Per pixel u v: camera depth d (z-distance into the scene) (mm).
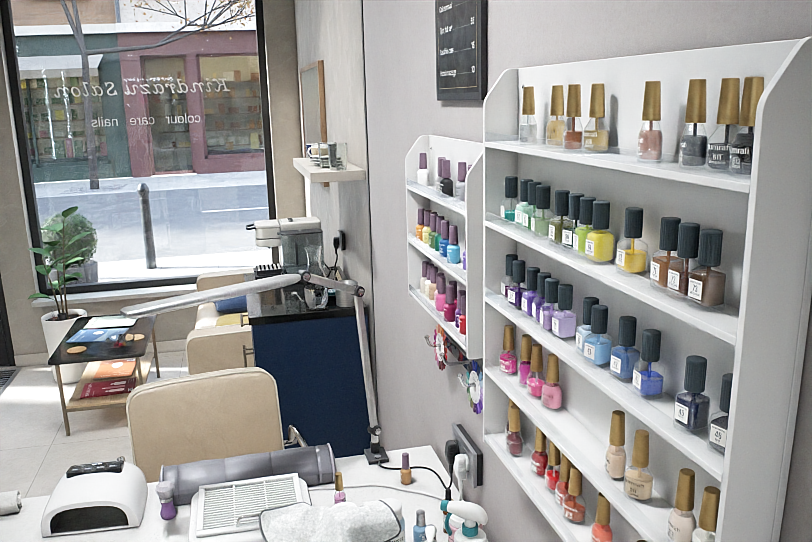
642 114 741
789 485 636
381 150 2282
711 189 696
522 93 1127
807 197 567
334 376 2735
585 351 888
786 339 595
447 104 1557
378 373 2669
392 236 2226
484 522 1265
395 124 2060
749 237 566
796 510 629
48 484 3192
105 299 4657
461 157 1455
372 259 2594
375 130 2349
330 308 2687
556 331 984
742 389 596
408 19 1819
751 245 565
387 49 2080
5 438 3649
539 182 1047
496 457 1432
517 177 1128
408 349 2137
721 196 682
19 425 3800
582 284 983
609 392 814
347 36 2727
